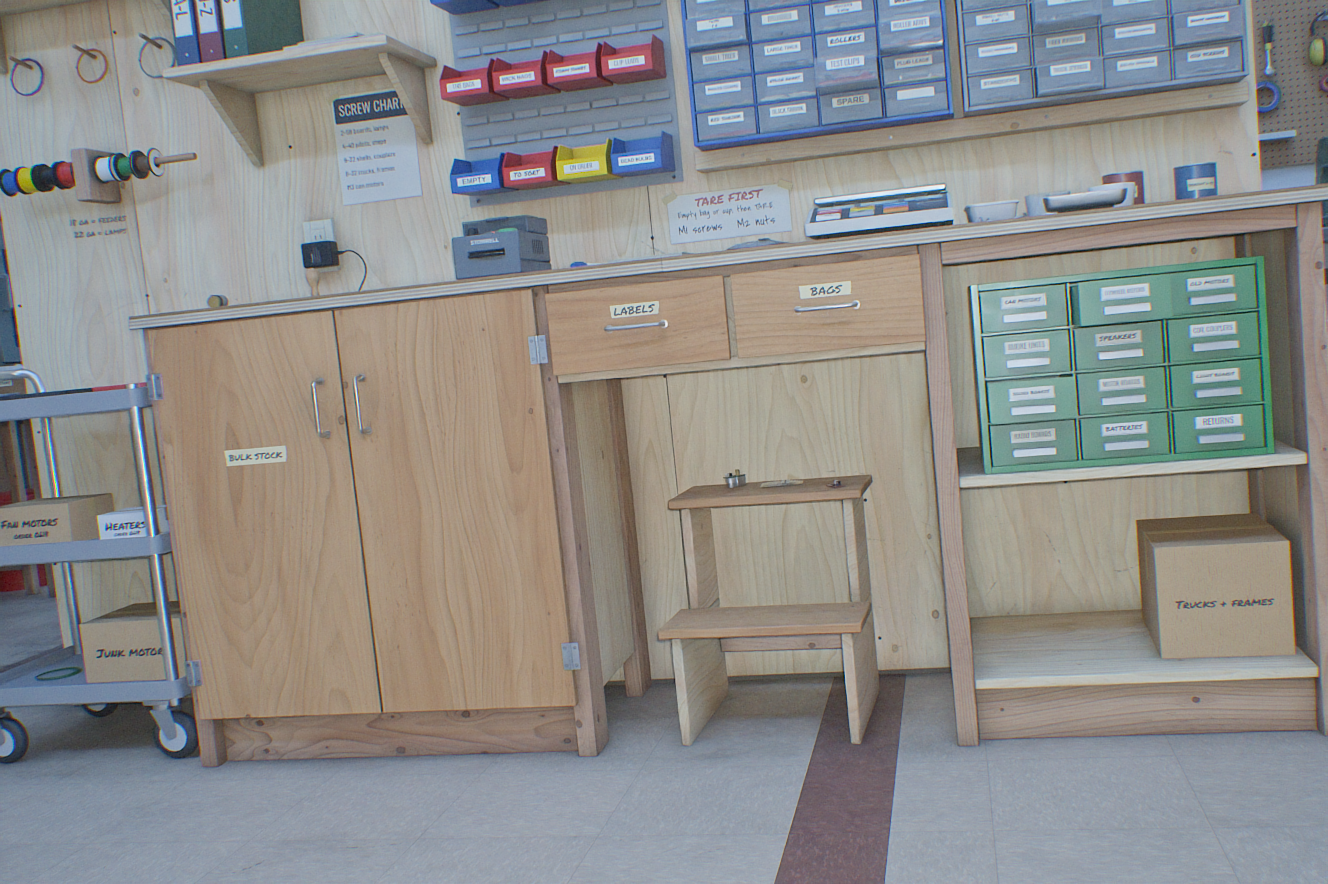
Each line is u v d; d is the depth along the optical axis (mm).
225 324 2507
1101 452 2243
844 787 2187
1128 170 2609
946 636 2788
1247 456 2188
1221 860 1776
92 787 2592
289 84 2903
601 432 2709
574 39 2797
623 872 1932
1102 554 2703
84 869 2158
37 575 5120
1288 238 2176
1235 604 2288
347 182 2948
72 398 2649
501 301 2389
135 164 2947
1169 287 2078
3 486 5578
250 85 2874
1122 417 2230
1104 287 2098
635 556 2872
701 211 2791
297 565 2534
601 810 2192
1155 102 2520
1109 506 2690
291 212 2986
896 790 2150
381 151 2923
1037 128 2583
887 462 2772
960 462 2487
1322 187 2085
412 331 2431
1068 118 2555
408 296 2421
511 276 2377
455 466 2444
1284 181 5025
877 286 2252
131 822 2364
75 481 3180
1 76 3098
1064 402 2198
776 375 2800
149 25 3005
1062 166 2634
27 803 2532
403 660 2510
